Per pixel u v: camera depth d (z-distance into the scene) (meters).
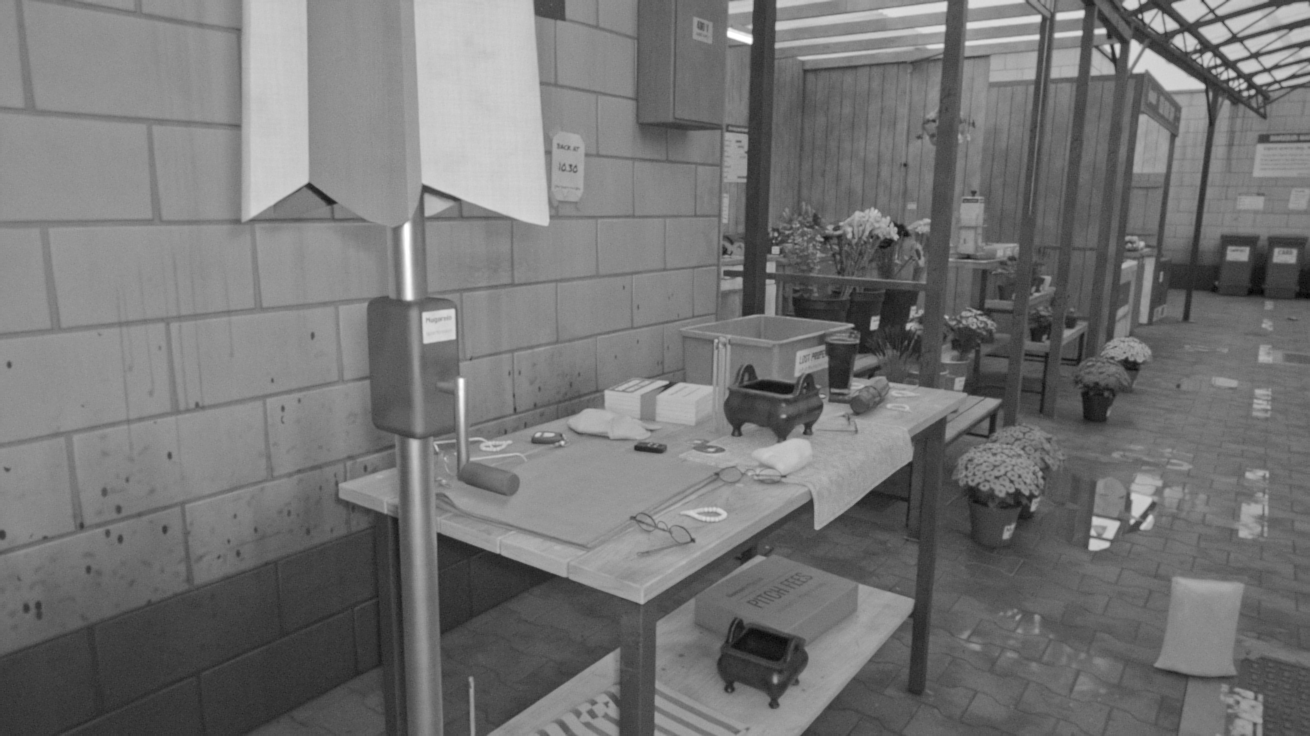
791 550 3.141
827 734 2.057
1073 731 2.082
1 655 1.599
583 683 1.821
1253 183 12.720
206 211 1.803
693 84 2.934
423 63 0.743
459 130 0.761
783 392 1.745
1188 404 5.571
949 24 2.912
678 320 3.326
